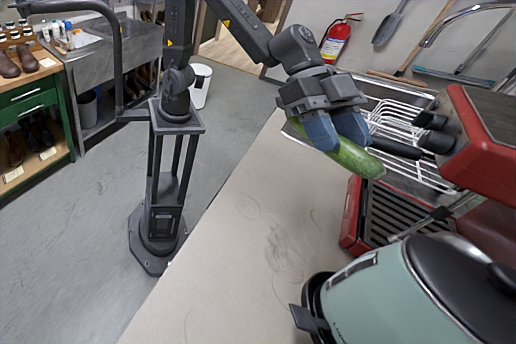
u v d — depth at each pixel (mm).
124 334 310
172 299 340
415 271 207
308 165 545
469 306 181
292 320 315
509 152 226
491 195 241
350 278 268
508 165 227
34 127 1812
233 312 325
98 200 1390
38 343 873
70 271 1074
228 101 2287
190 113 697
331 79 310
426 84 1612
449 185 327
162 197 927
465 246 229
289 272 363
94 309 952
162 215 936
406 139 611
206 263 378
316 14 2055
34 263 1109
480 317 175
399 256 226
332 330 279
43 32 1562
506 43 1363
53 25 1589
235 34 453
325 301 297
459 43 1495
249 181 513
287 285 349
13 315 946
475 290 188
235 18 440
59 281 1041
